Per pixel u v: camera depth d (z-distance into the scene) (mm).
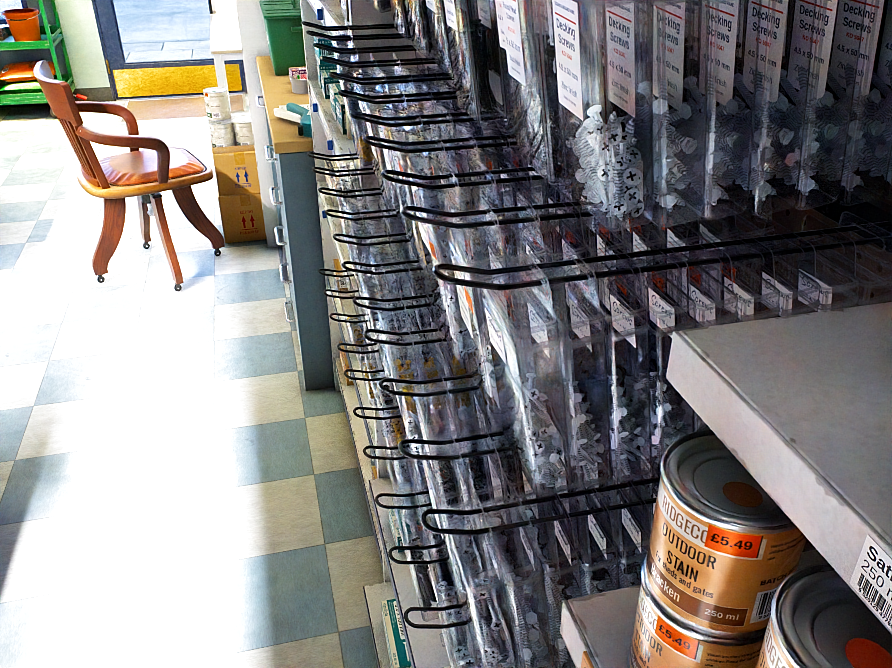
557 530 646
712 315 536
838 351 422
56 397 2814
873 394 388
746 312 550
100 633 1951
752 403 382
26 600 2040
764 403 382
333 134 1835
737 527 376
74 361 3018
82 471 2470
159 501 2352
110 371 2957
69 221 4202
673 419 546
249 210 3905
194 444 2582
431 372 936
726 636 412
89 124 5768
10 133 5572
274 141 2392
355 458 2518
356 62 1011
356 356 2173
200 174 3392
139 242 3968
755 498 402
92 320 3289
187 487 2404
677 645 428
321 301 2682
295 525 2264
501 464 802
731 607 403
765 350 423
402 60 1023
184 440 2600
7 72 5729
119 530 2251
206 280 3603
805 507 347
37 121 5830
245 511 2314
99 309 3370
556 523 643
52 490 2396
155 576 2105
